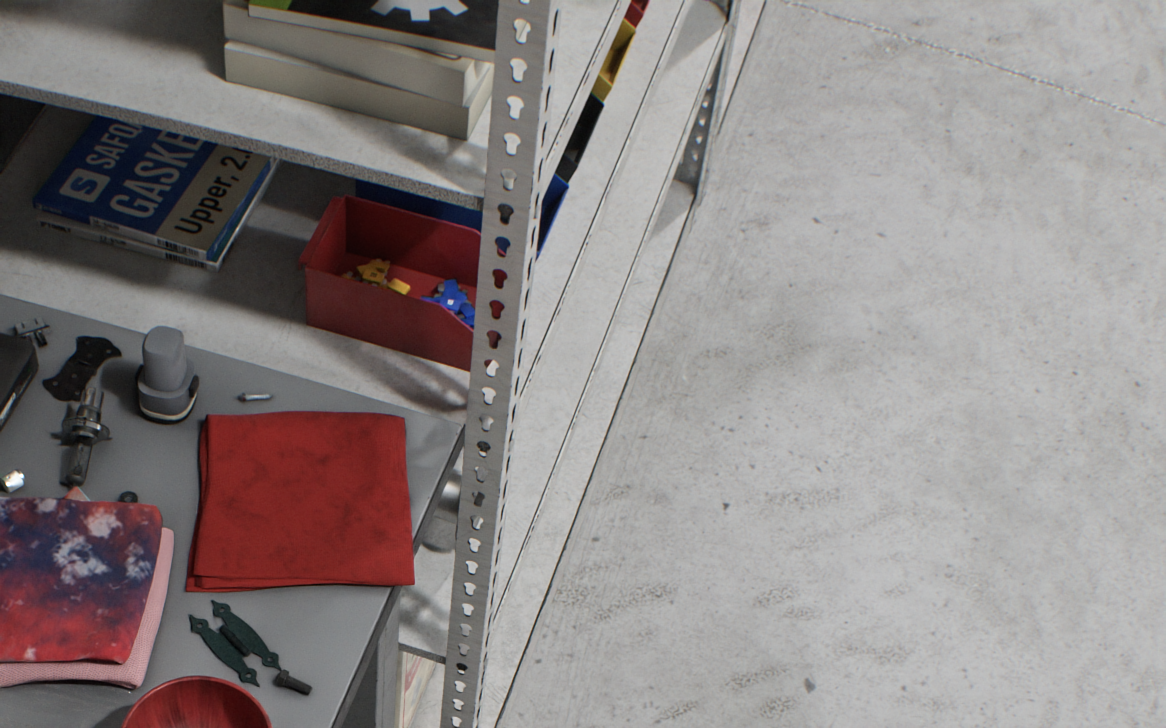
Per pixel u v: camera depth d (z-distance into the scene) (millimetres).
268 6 1487
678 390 2849
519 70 1575
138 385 1652
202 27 1607
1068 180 3099
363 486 1633
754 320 2921
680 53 2590
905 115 3171
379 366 1802
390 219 1811
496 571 1962
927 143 3135
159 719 1490
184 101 1558
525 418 2254
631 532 2718
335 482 1636
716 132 2937
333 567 1589
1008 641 2624
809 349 2891
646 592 2667
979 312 2936
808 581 2675
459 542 1897
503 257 1540
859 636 2629
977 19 3317
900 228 3028
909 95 3198
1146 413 2836
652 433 2807
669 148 2489
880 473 2771
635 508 2739
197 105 1555
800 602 2657
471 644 2043
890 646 2620
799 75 3218
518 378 1700
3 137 2091
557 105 1552
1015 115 3180
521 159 1440
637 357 2785
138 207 1874
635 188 2449
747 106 3173
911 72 3231
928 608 2652
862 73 3225
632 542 2709
